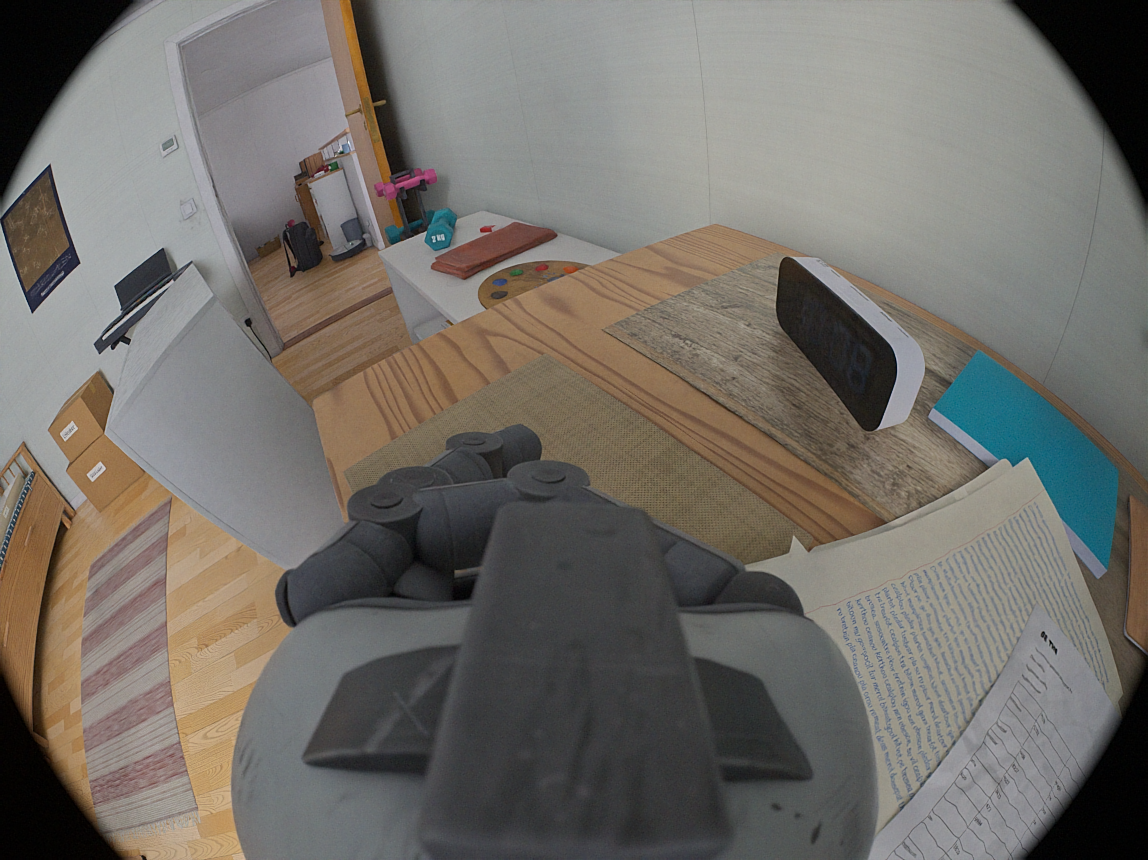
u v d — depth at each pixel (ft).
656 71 1.675
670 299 1.403
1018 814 0.207
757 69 1.274
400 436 1.013
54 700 1.957
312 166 12.194
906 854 0.275
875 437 0.870
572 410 0.991
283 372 6.702
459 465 0.409
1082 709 0.258
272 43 7.490
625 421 0.943
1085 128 0.308
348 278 9.572
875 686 0.511
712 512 0.750
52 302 3.383
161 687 2.635
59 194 2.546
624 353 1.223
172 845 1.325
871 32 0.778
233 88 9.777
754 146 1.555
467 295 2.583
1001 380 0.875
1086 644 0.342
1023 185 0.667
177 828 1.507
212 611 3.388
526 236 3.035
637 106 1.928
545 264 2.701
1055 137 0.444
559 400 1.022
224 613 3.373
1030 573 0.521
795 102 1.252
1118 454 0.590
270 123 12.950
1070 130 0.371
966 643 0.496
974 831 0.239
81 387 4.323
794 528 0.696
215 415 2.238
